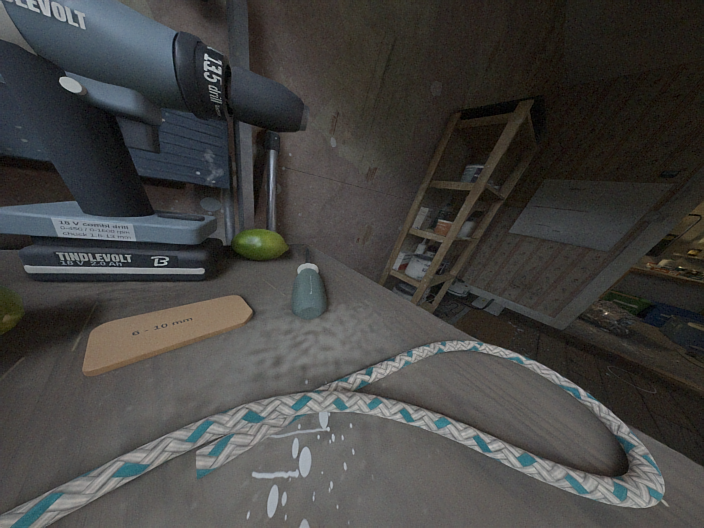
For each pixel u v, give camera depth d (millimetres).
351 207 756
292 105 155
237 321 139
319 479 73
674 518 81
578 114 1435
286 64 421
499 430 102
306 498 68
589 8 955
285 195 568
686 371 1337
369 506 69
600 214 1362
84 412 79
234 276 210
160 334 116
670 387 1138
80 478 58
